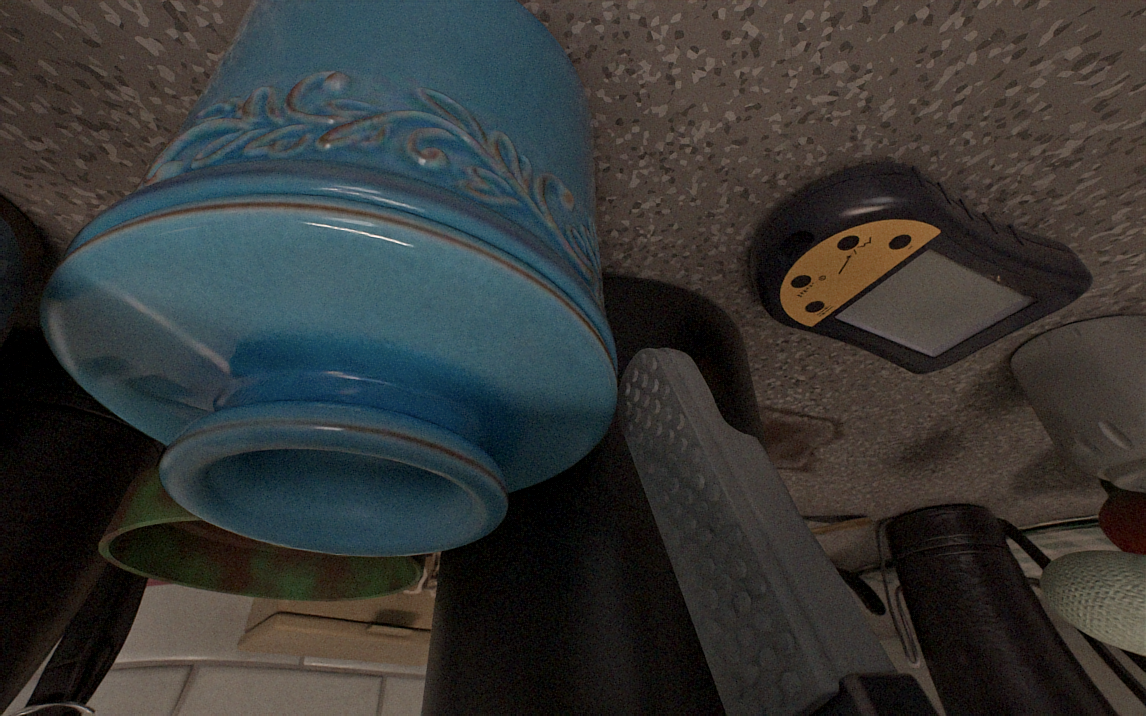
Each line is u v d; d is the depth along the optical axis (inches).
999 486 15.69
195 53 6.14
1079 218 8.08
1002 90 6.54
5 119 6.93
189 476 3.93
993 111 6.73
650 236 8.24
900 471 14.89
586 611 6.17
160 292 3.55
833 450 13.88
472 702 6.21
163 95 6.52
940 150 7.12
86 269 3.50
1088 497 16.11
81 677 10.62
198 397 4.34
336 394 3.90
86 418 9.79
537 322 3.87
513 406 4.54
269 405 3.58
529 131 4.71
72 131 6.95
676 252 8.50
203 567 10.03
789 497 3.95
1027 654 14.58
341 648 17.38
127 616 11.10
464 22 4.93
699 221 8.02
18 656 8.91
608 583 6.29
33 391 9.60
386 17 4.65
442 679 6.75
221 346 3.86
